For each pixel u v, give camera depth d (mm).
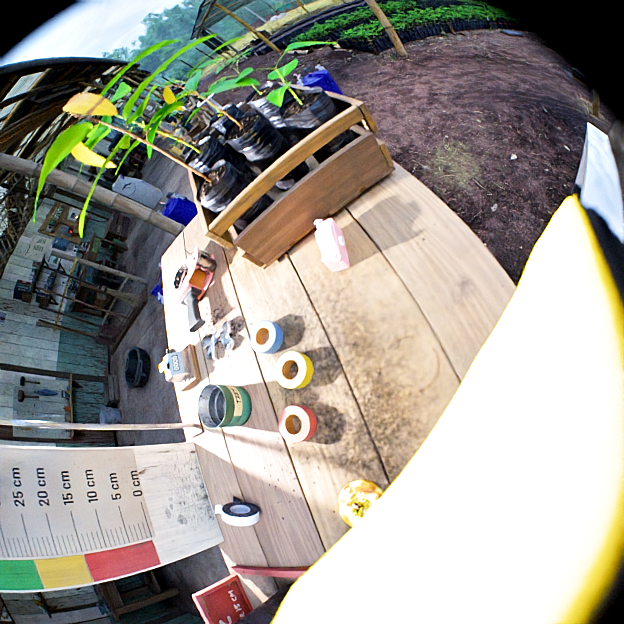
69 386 2544
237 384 522
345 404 383
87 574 233
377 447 343
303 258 466
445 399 298
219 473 524
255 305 522
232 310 563
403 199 357
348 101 240
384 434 340
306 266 460
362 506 321
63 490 291
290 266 482
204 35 3055
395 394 340
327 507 372
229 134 358
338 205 406
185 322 675
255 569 417
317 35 1725
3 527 156
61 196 3935
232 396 457
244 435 494
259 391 486
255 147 359
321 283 436
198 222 738
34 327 2416
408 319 342
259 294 520
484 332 274
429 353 319
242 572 432
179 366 579
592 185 106
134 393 2637
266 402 472
